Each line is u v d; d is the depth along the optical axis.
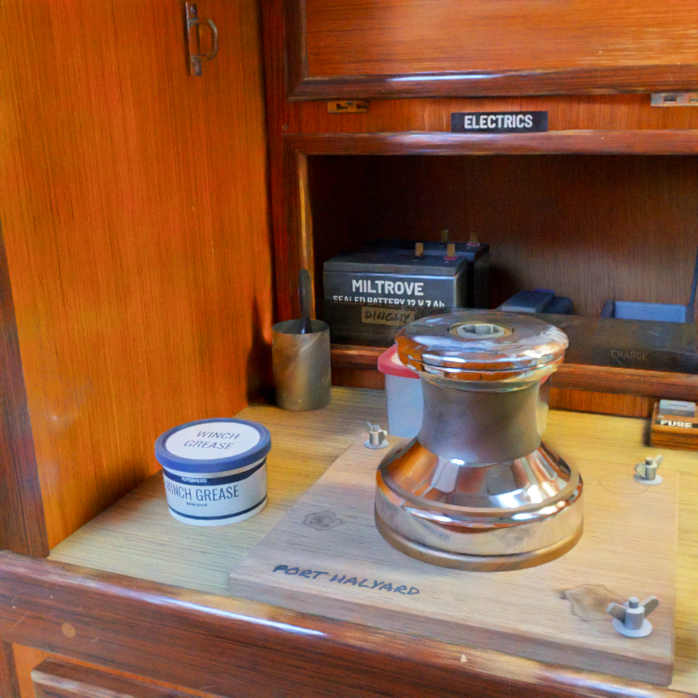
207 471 0.621
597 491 0.641
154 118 0.698
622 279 1.047
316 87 0.832
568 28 0.741
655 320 0.961
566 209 1.057
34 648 0.551
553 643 0.473
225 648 0.490
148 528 0.642
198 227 0.776
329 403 0.890
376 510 0.602
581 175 1.044
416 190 1.123
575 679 0.419
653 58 0.724
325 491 0.654
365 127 0.846
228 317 0.842
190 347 0.779
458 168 1.098
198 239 0.777
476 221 1.100
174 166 0.731
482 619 0.491
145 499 0.689
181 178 0.743
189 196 0.757
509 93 0.769
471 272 0.972
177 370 0.762
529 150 0.782
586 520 0.599
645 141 0.744
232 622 0.482
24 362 0.580
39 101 0.573
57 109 0.590
